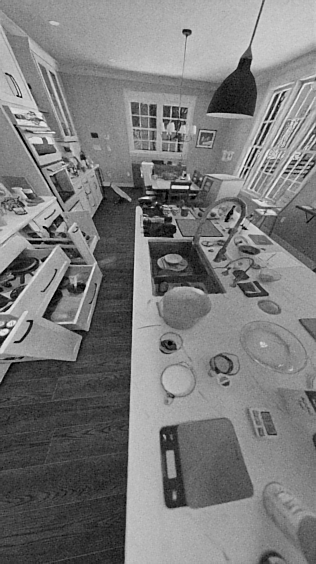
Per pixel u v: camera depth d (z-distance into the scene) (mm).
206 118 4264
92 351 1354
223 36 2038
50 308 1361
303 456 411
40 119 1651
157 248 1332
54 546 713
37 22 2053
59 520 761
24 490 817
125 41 2320
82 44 2493
